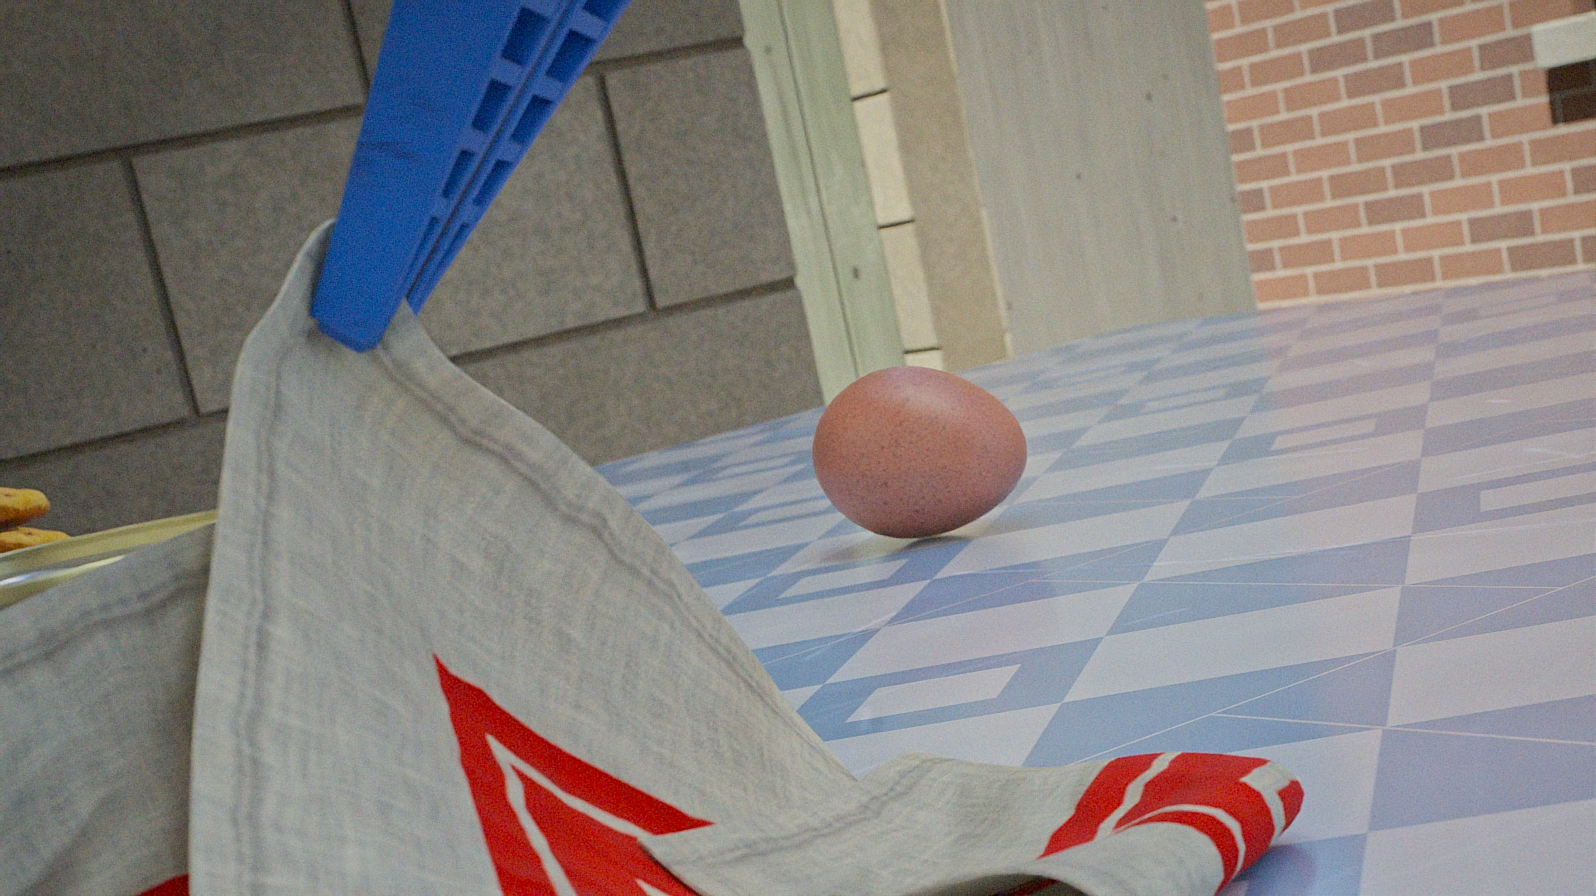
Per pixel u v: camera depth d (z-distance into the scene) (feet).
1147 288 23.851
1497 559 2.216
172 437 6.674
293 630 1.229
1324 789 1.605
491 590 1.381
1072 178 23.299
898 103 13.798
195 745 1.153
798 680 2.356
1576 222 19.695
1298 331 4.769
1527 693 1.735
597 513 1.415
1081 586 2.530
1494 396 3.274
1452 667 1.856
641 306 7.320
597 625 1.424
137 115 6.540
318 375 1.311
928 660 2.316
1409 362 3.865
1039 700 2.046
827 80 13.904
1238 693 1.920
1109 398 4.291
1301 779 1.640
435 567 1.357
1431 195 20.806
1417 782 1.576
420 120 1.240
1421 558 2.295
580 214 7.196
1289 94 21.756
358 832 1.186
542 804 1.327
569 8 1.270
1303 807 1.575
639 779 1.420
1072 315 23.449
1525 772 1.547
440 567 1.359
